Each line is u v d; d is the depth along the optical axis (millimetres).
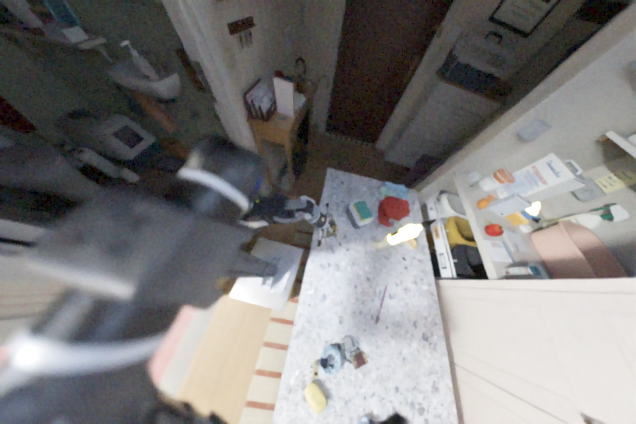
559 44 1012
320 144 2122
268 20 839
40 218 526
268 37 884
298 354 487
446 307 734
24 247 281
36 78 998
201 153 190
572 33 948
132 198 133
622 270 555
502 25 1076
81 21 754
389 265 697
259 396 866
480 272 983
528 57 1196
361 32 1289
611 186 646
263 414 833
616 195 628
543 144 670
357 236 741
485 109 1395
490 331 541
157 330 136
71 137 1158
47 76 1040
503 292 534
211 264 180
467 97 1345
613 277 570
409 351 545
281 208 372
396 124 1954
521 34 1090
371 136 2179
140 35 781
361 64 1486
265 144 1217
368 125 2041
